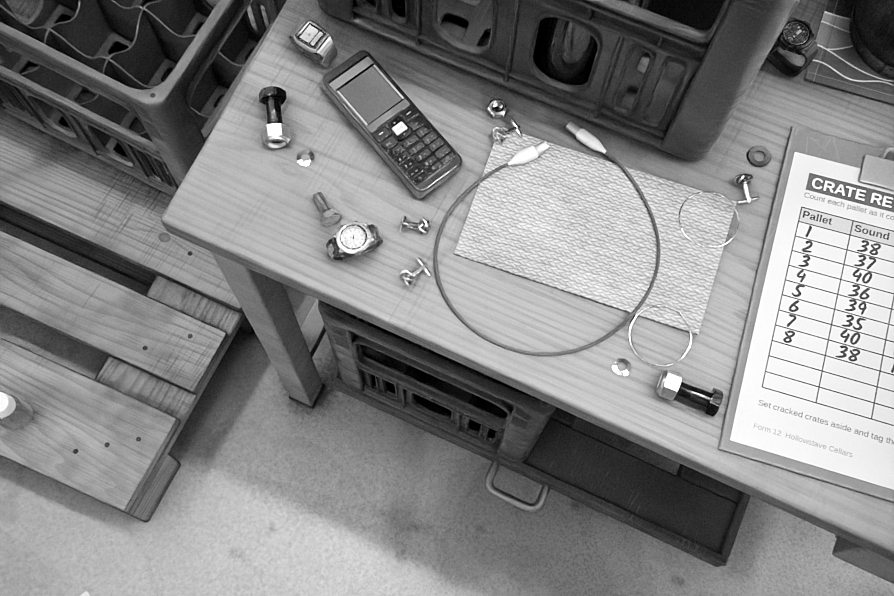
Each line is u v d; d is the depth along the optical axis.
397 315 0.960
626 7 0.845
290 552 1.675
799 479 0.929
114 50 1.921
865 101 1.039
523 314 0.965
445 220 0.986
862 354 0.960
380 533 1.687
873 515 0.923
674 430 0.938
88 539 1.672
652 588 1.678
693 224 0.991
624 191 0.999
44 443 1.570
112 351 1.613
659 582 1.681
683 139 0.972
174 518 1.685
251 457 1.716
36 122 1.699
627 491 1.557
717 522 1.548
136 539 1.674
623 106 1.030
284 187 0.993
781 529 1.712
